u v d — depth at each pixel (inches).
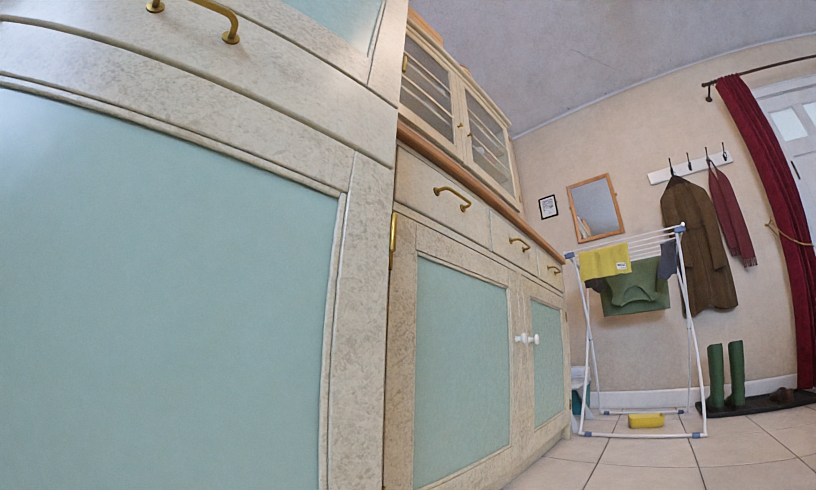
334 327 10.20
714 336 45.24
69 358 4.04
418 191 21.99
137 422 5.10
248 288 8.37
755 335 37.15
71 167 4.35
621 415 51.52
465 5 53.55
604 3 44.41
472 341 24.38
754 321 37.89
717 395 34.68
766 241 37.07
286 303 9.26
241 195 8.59
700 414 37.68
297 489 7.93
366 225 12.13
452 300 23.28
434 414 19.36
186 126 7.01
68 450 3.34
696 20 36.74
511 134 101.20
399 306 18.46
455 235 24.88
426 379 19.45
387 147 14.05
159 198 6.53
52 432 3.13
